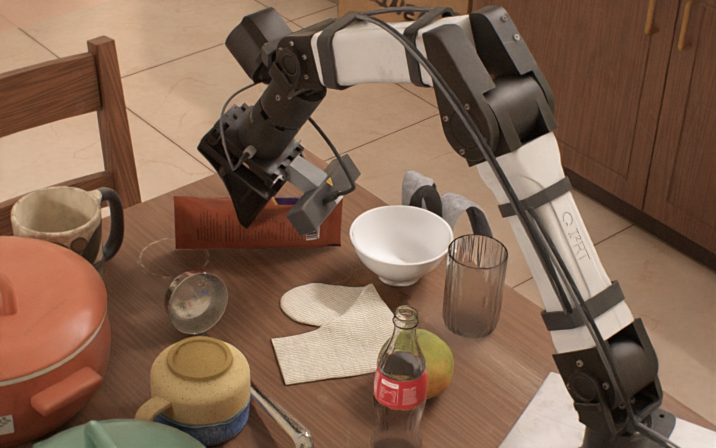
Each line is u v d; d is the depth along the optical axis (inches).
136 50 146.20
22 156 128.66
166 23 151.47
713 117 110.03
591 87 119.07
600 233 122.10
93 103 72.33
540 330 62.96
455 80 50.89
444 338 62.23
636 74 114.67
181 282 60.29
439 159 131.00
